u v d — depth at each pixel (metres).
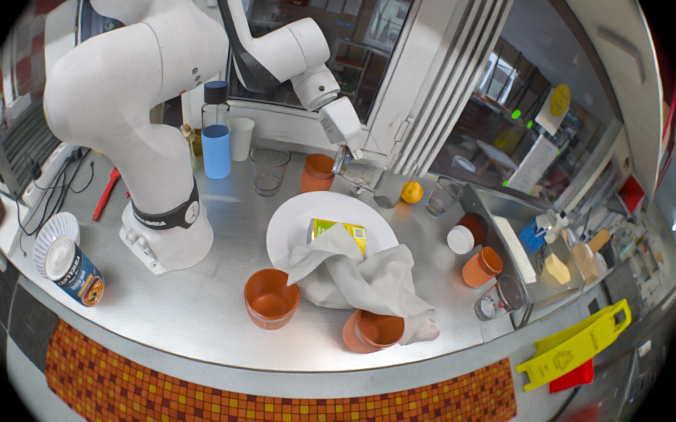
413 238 0.573
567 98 0.500
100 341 0.579
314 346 0.335
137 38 0.118
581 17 0.219
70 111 0.085
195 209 0.326
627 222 1.808
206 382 0.712
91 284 0.223
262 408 0.706
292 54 0.316
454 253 0.575
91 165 0.413
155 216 0.263
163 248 0.306
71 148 0.406
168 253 0.318
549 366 0.792
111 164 0.449
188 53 0.177
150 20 0.130
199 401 0.631
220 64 0.240
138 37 0.119
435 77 0.541
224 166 0.516
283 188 0.572
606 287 2.153
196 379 0.703
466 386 0.929
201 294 0.338
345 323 0.378
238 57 0.296
